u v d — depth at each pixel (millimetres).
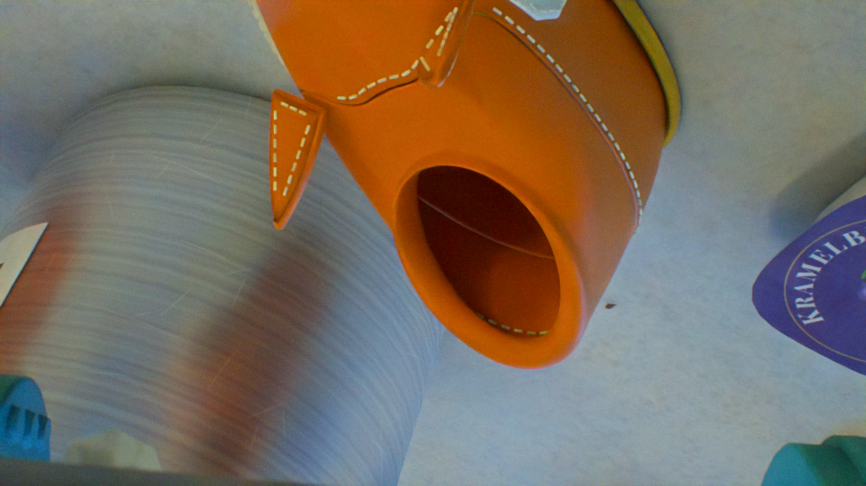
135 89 400
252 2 317
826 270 352
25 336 346
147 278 353
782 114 348
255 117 386
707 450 464
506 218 352
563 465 493
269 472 339
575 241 302
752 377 430
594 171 305
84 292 351
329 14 300
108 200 371
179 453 330
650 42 336
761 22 329
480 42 292
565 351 313
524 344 319
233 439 337
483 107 297
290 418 348
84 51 400
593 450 481
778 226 378
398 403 384
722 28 334
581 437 477
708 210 380
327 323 365
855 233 340
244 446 338
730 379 433
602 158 308
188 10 377
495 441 492
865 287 353
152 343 342
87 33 395
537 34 298
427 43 294
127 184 373
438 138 305
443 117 302
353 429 363
